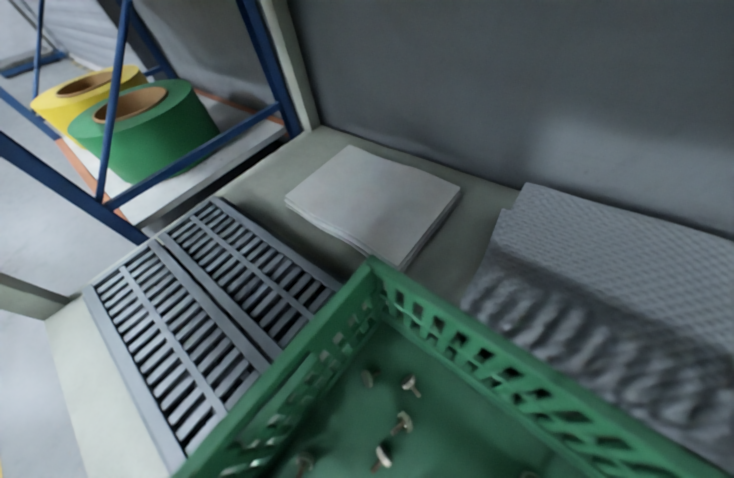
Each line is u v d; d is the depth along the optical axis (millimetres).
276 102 781
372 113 625
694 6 255
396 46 473
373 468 263
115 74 493
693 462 137
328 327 224
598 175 409
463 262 416
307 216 491
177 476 163
